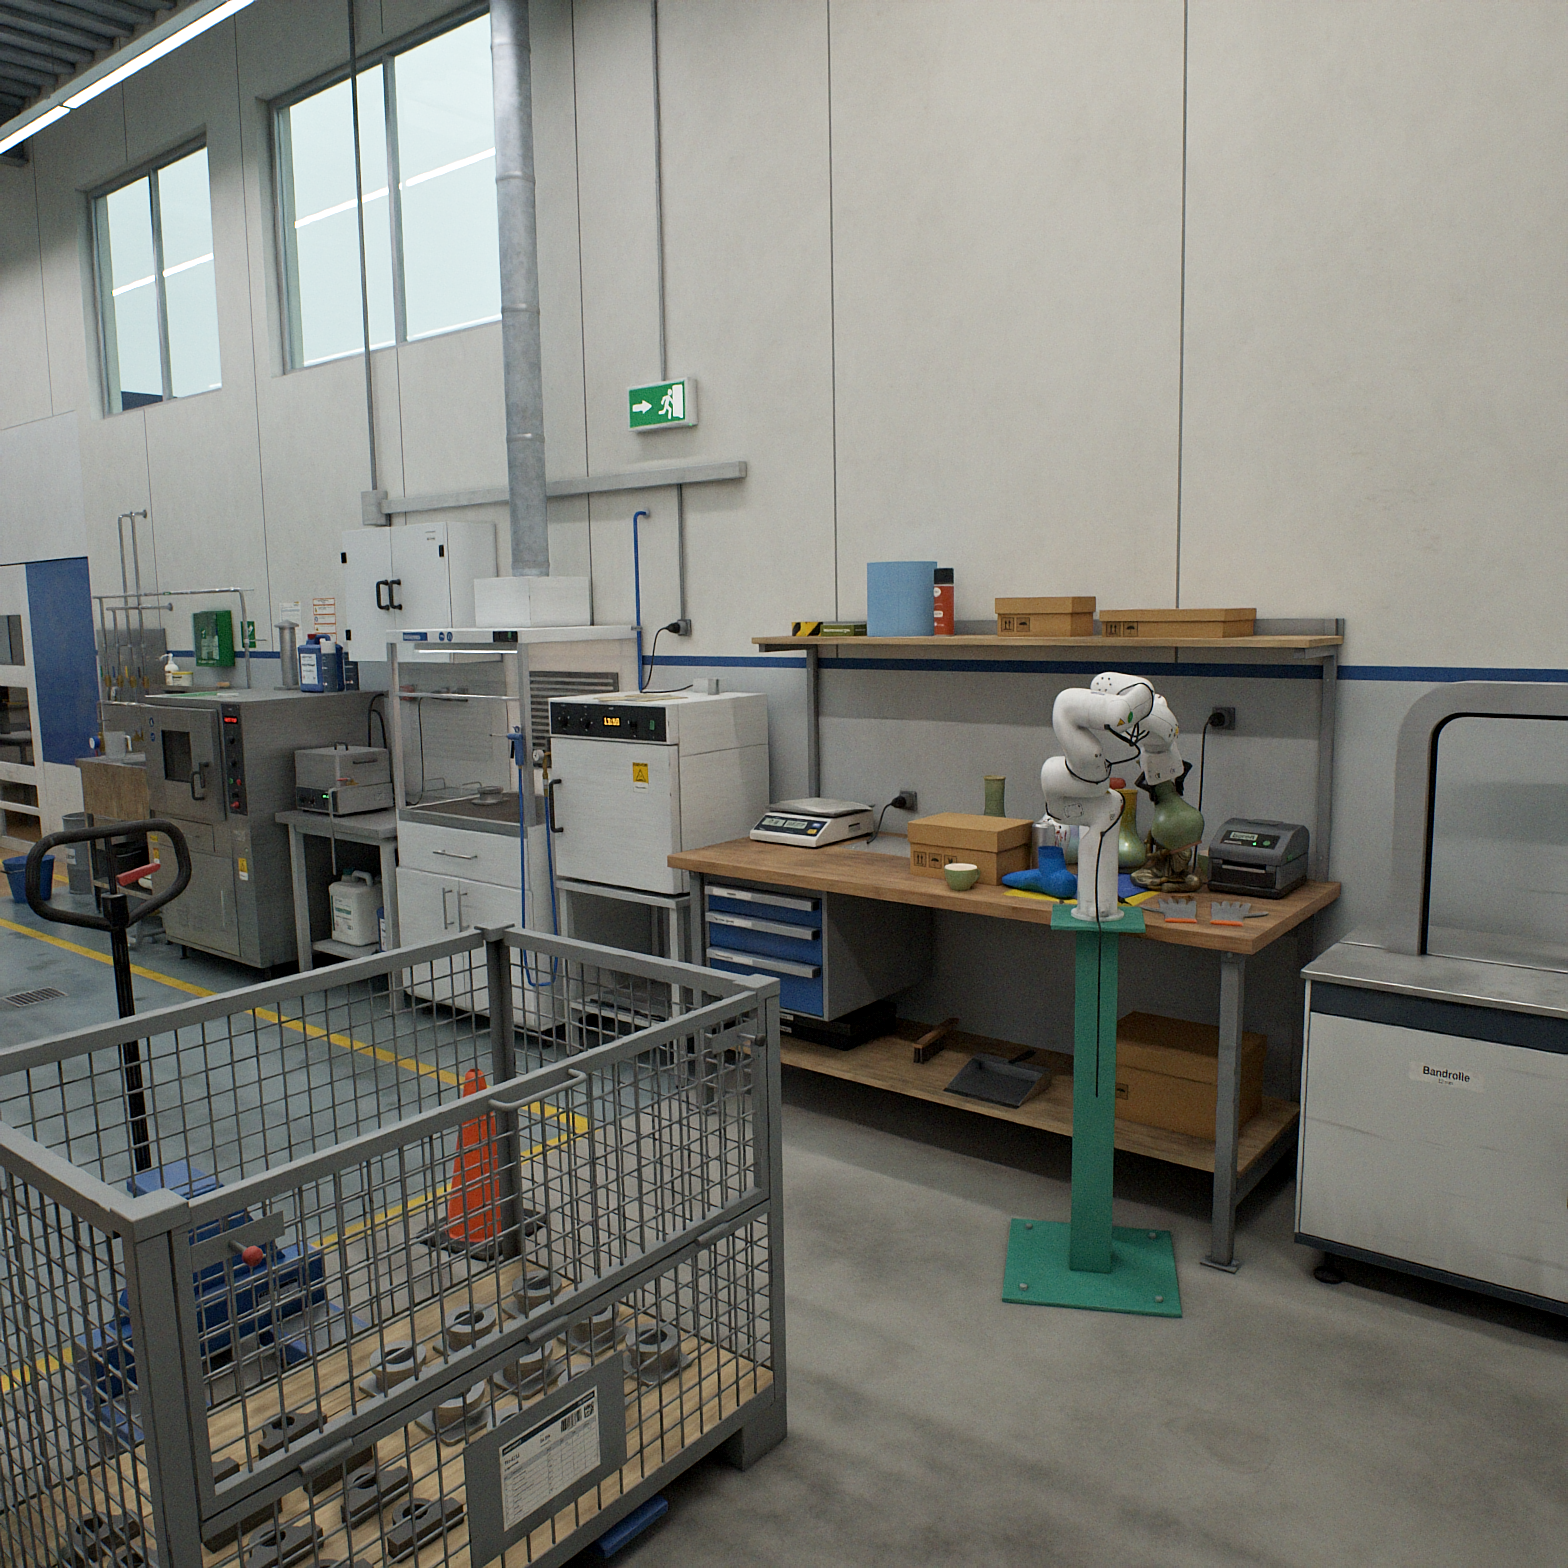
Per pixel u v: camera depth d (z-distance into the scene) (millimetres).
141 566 7735
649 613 5163
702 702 4467
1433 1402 2669
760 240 4606
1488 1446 2521
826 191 4409
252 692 6281
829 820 4317
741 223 4649
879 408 4384
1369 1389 2722
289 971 6119
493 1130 3463
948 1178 3796
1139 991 4050
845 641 4195
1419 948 3168
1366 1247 3049
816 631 4433
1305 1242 3142
